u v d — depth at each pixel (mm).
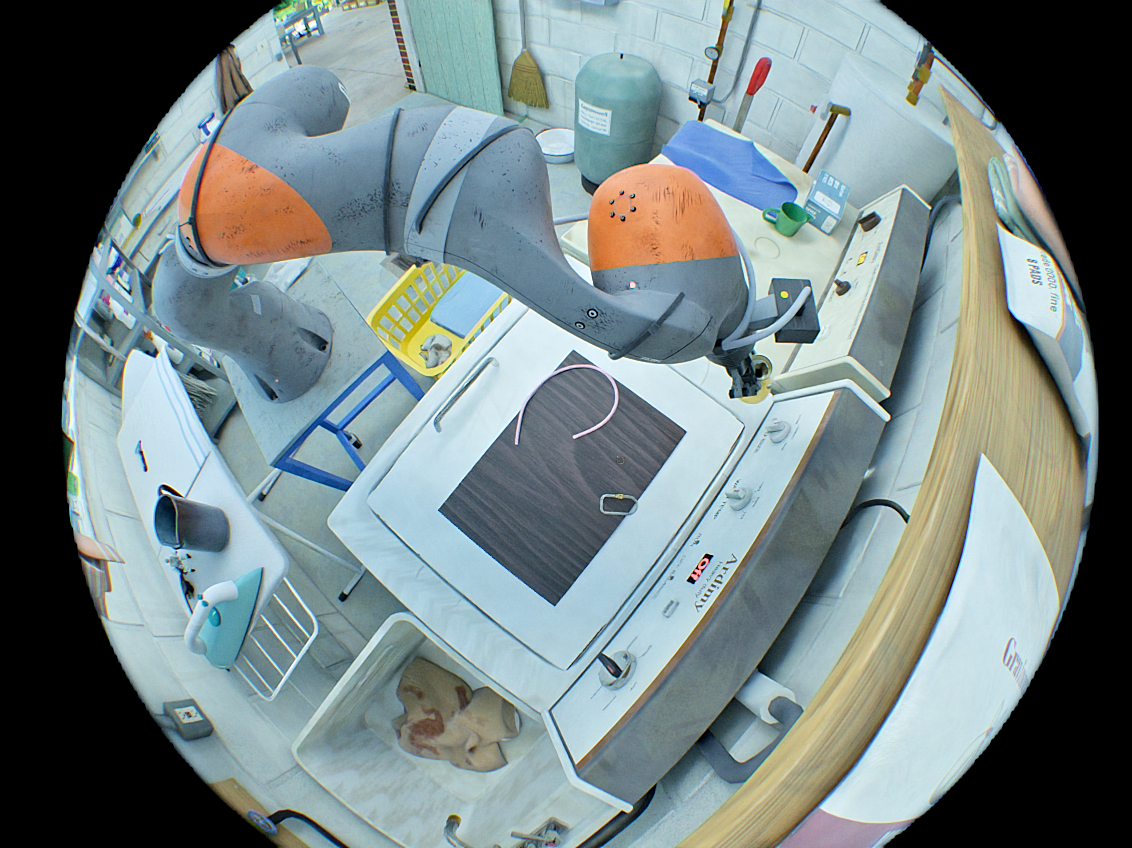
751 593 478
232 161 188
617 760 414
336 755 657
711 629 466
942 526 129
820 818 84
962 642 98
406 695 847
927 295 811
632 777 406
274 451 748
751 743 452
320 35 3315
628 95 1348
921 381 667
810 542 496
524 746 865
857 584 517
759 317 425
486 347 753
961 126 272
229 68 829
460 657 652
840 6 618
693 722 429
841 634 470
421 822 614
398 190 247
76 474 383
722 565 538
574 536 661
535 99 1956
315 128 243
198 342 501
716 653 456
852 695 111
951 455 138
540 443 702
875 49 709
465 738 820
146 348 1178
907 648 115
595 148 1654
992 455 138
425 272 1863
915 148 680
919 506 144
